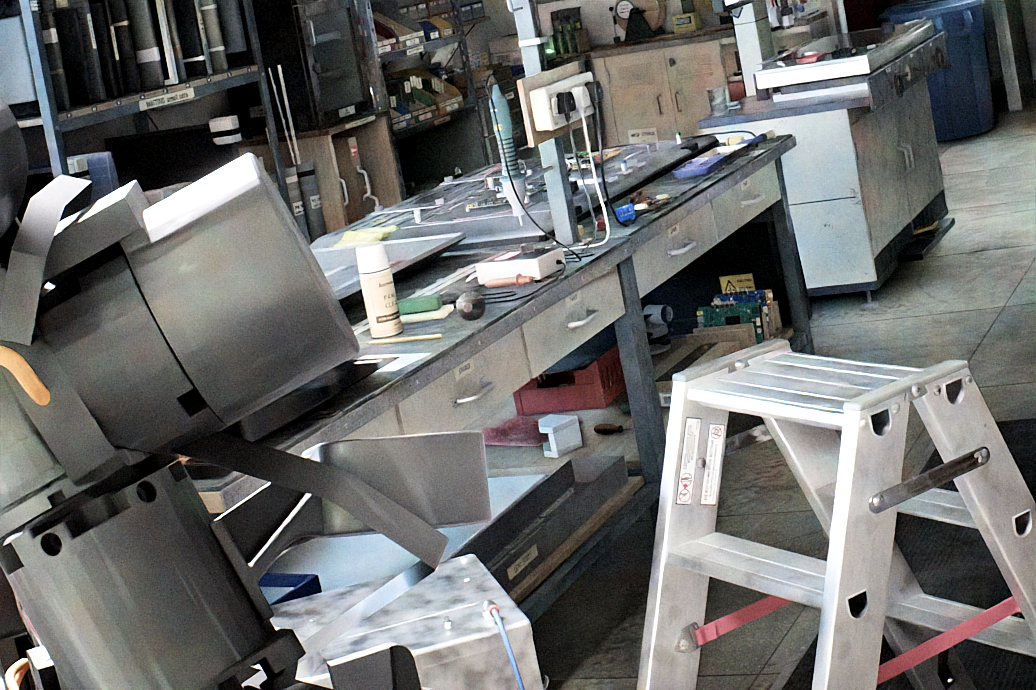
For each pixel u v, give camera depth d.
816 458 2.821
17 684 0.851
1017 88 10.634
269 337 0.467
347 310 3.662
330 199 6.793
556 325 3.612
